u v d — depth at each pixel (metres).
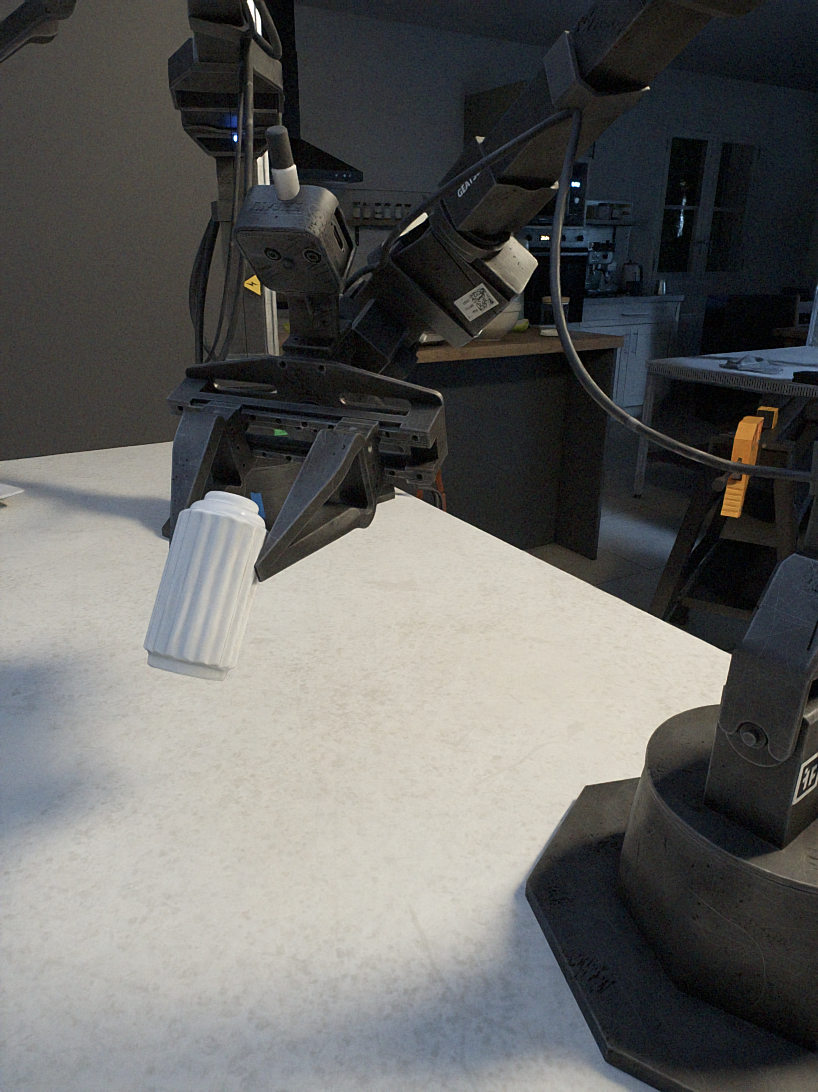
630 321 5.495
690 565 2.263
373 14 4.449
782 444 1.717
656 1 0.283
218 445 0.396
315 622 0.650
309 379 0.397
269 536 0.340
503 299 0.409
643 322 5.563
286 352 0.398
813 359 3.810
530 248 4.834
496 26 4.679
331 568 0.762
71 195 1.090
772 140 6.495
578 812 0.417
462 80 4.916
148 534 0.852
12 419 1.141
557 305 0.289
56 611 0.669
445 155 5.017
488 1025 0.311
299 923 0.359
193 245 1.194
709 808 0.312
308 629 0.638
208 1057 0.299
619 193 5.841
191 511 0.330
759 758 0.286
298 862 0.394
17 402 1.138
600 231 5.852
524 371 2.997
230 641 0.329
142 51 1.080
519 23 4.617
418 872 0.388
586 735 0.499
